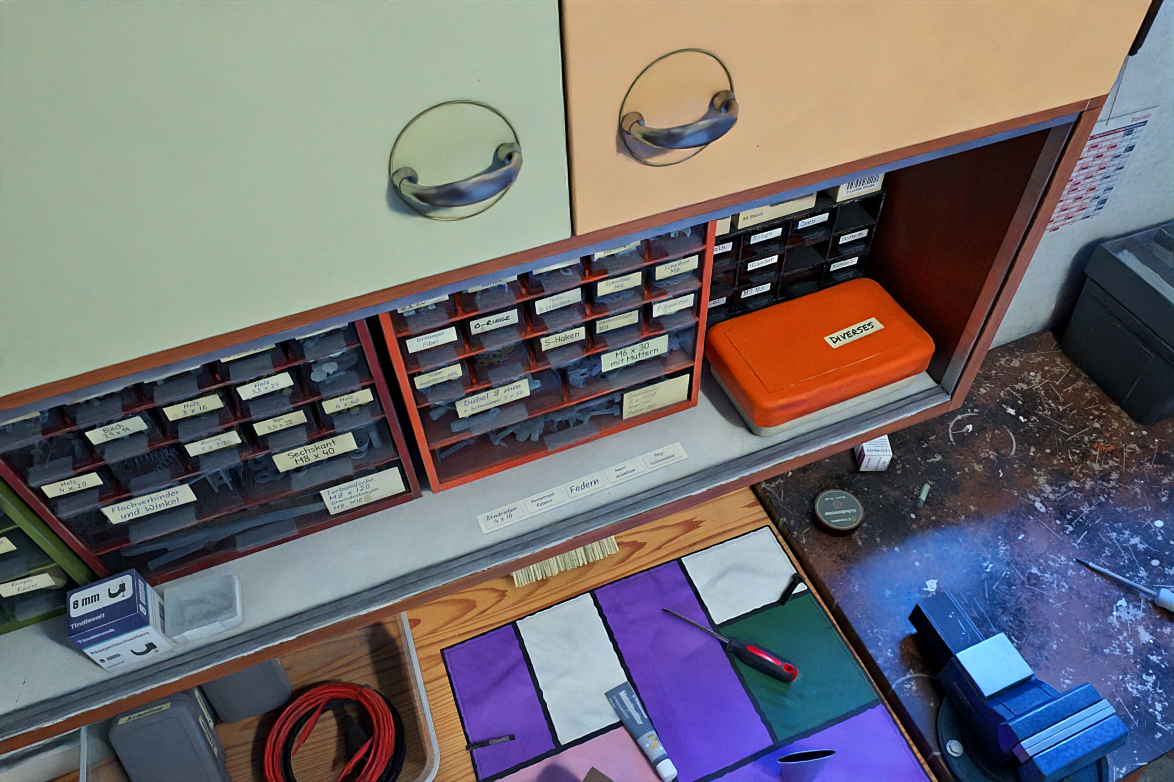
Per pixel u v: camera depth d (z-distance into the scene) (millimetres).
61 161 323
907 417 779
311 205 380
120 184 339
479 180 373
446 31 346
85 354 389
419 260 426
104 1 290
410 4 333
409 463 694
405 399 636
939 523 1197
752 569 1185
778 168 476
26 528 585
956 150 540
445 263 433
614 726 1042
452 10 341
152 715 918
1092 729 862
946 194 712
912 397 792
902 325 776
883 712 1042
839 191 758
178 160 341
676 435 771
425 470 714
